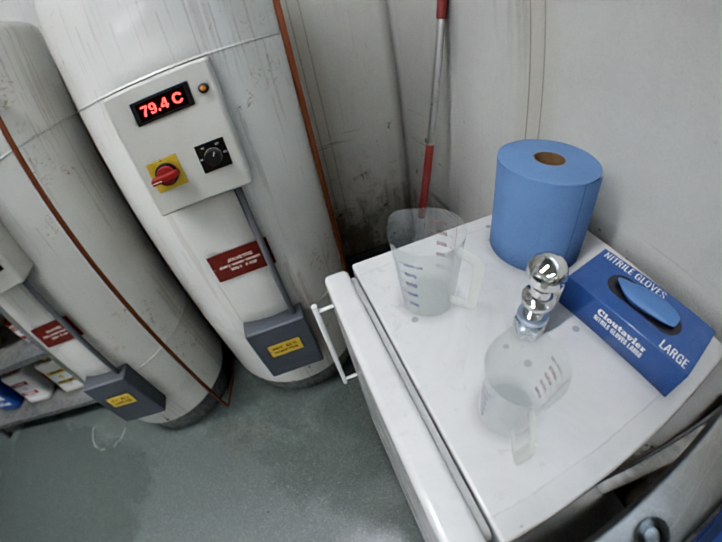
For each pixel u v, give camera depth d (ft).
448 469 1.169
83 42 1.431
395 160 5.083
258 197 2.530
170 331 3.556
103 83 1.637
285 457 3.794
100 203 2.648
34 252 2.086
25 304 2.209
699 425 1.185
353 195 5.246
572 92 1.787
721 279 1.146
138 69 1.626
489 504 0.998
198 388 4.030
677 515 0.608
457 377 1.453
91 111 1.811
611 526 0.701
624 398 1.137
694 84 0.972
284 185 2.672
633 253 1.768
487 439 1.199
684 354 0.995
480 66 2.569
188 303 4.116
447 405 1.359
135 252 3.115
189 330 3.910
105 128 1.884
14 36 1.484
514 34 2.013
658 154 1.357
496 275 1.882
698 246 1.262
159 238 2.637
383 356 1.641
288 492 3.431
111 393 3.012
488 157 3.064
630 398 1.126
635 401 1.107
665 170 1.347
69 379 4.329
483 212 3.547
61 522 3.045
